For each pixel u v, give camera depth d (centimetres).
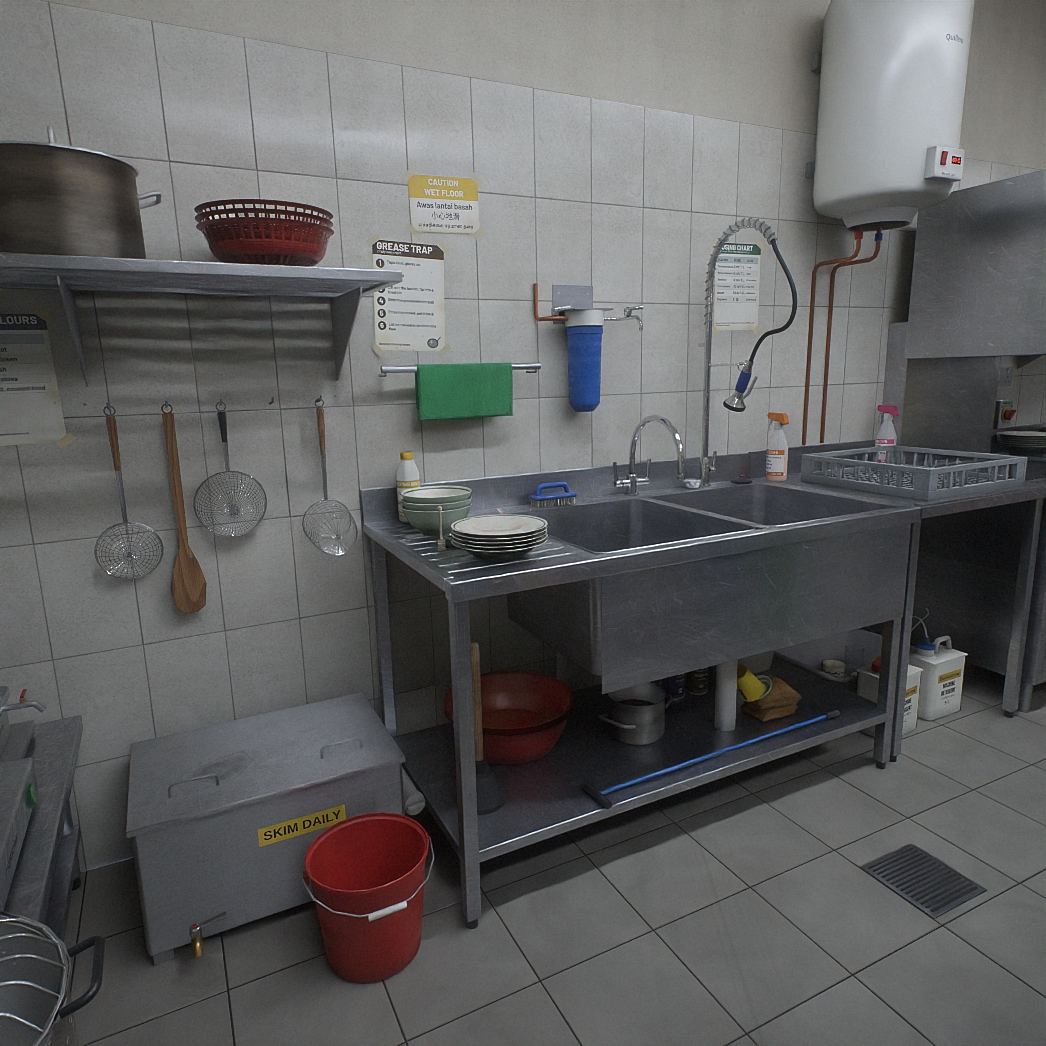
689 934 168.1
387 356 207.7
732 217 254.2
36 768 161.1
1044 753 241.9
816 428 290.9
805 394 284.0
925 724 262.2
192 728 201.1
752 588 190.7
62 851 178.4
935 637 293.3
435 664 231.7
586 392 226.5
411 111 199.2
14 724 175.4
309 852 162.2
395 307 206.0
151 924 160.5
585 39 218.8
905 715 252.9
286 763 179.2
